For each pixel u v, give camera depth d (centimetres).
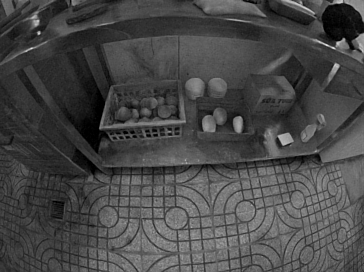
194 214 84.3
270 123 95.9
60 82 56.3
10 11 36.0
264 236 76.6
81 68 73.0
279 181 94.8
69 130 50.7
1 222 61.0
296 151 85.5
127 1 31.2
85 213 79.8
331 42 26.2
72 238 70.1
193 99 101.8
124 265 66.3
